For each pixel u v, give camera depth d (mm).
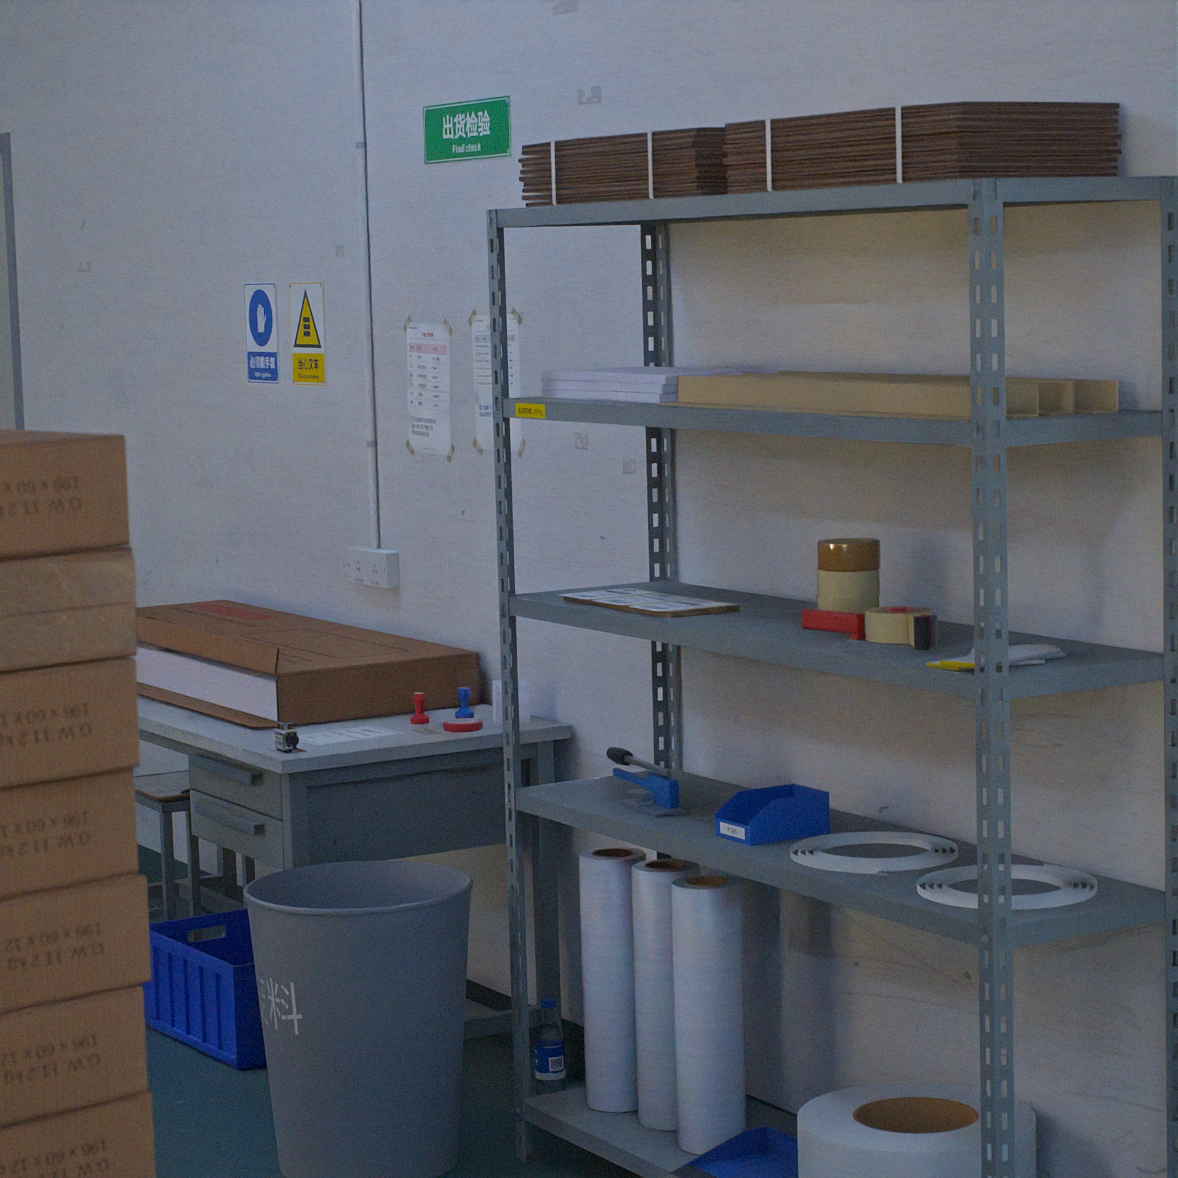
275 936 5500
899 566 5121
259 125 7266
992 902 4341
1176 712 4500
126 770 3137
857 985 5335
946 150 4353
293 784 5846
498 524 5562
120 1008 3134
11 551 3028
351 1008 5466
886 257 5081
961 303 4911
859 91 5109
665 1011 5426
